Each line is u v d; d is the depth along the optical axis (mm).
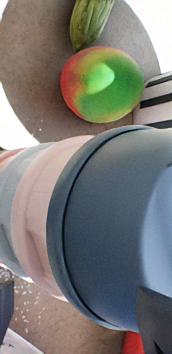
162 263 117
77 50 313
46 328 323
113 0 330
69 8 334
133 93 273
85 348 348
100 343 358
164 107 337
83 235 125
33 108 314
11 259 206
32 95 313
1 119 298
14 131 304
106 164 130
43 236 152
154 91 354
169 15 409
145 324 95
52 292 178
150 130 143
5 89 299
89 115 289
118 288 118
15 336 202
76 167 139
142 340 97
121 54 271
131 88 268
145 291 97
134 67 269
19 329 309
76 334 342
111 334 366
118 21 367
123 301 120
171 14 411
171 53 411
